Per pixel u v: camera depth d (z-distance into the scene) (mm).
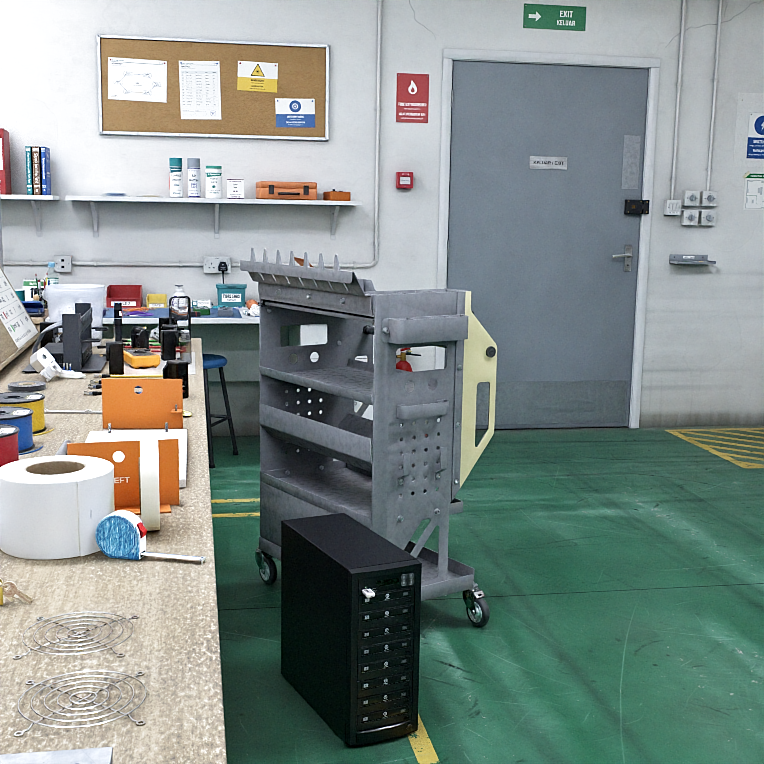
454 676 2909
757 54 6077
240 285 5525
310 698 2709
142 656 1103
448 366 3110
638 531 4264
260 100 5620
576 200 6032
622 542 4118
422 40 5731
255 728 2600
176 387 2214
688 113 6062
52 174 5510
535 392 6178
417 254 5919
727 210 6201
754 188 6208
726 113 6102
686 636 3213
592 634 3216
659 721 2673
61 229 5562
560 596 3529
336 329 3637
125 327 5543
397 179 5783
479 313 6041
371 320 2968
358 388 3242
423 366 6032
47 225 5547
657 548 4052
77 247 5592
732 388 6395
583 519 4417
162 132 5556
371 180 5806
